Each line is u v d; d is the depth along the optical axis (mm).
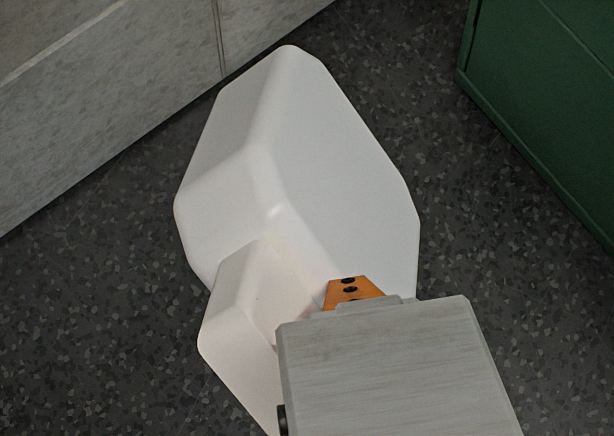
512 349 490
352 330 230
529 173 520
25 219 513
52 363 489
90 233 510
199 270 291
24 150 465
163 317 496
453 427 203
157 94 504
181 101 523
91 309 497
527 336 492
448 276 502
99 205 515
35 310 497
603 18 402
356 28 548
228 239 286
